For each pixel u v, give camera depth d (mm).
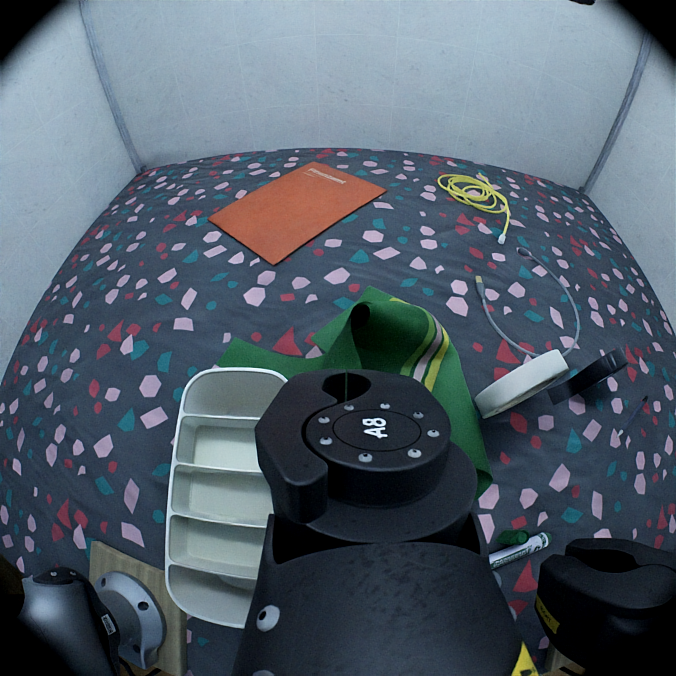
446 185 591
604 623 60
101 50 342
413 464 63
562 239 506
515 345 360
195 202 570
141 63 421
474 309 398
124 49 368
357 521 59
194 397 251
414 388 116
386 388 116
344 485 65
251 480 227
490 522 246
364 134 661
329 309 399
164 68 453
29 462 253
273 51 461
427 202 546
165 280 439
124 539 225
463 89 510
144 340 375
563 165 615
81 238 545
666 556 63
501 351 360
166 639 152
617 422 289
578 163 590
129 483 265
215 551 190
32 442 271
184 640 162
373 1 345
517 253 469
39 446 270
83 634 78
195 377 244
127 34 332
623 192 495
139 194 630
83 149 466
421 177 607
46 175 377
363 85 540
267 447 69
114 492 256
